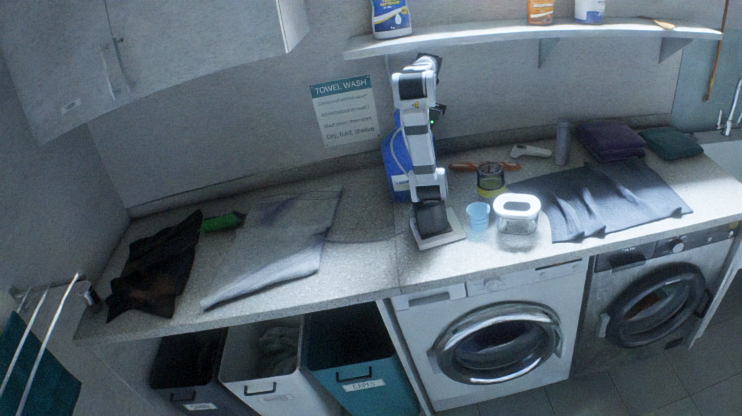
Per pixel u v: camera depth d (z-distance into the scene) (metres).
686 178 1.345
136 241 0.998
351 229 1.110
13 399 0.315
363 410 1.395
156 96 0.943
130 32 0.589
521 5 1.205
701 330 1.809
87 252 0.834
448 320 1.195
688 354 1.795
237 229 1.062
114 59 0.602
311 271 0.956
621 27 1.148
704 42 1.473
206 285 0.908
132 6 0.555
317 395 1.277
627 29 1.138
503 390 1.589
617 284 1.309
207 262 0.979
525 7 1.213
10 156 0.459
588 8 1.127
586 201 1.169
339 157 1.328
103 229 0.943
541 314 1.253
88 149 0.864
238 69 1.023
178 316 0.814
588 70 1.427
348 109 1.241
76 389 0.558
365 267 0.991
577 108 1.518
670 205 1.174
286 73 1.095
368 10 1.068
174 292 0.868
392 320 1.097
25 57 0.420
